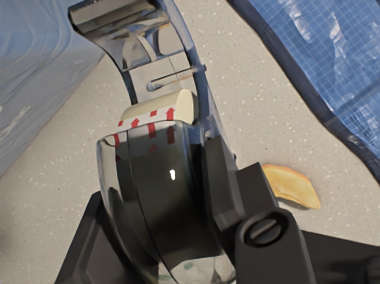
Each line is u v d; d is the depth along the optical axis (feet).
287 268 0.193
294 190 1.405
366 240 1.455
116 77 1.480
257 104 1.387
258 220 0.242
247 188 0.304
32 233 1.833
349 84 1.288
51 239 1.817
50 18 1.037
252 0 1.273
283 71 1.329
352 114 1.315
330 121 1.339
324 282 0.197
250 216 0.242
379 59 1.244
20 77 0.964
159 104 0.361
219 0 1.304
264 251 0.210
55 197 1.732
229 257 0.267
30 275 1.924
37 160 1.690
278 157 1.432
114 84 1.491
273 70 1.336
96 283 0.279
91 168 1.638
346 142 1.350
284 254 0.202
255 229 0.232
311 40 1.272
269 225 0.231
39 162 1.691
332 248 0.213
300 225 1.498
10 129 1.247
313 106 1.337
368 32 1.226
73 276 0.268
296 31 1.273
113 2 0.330
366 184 1.387
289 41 1.287
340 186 1.412
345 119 1.326
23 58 0.889
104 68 1.479
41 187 1.733
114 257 0.320
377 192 1.387
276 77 1.341
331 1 1.223
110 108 1.528
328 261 0.207
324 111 1.333
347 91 1.296
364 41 1.237
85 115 1.564
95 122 1.563
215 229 0.256
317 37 1.265
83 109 1.557
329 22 1.244
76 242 0.307
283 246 0.207
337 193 1.423
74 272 0.271
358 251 0.203
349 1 1.212
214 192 0.272
